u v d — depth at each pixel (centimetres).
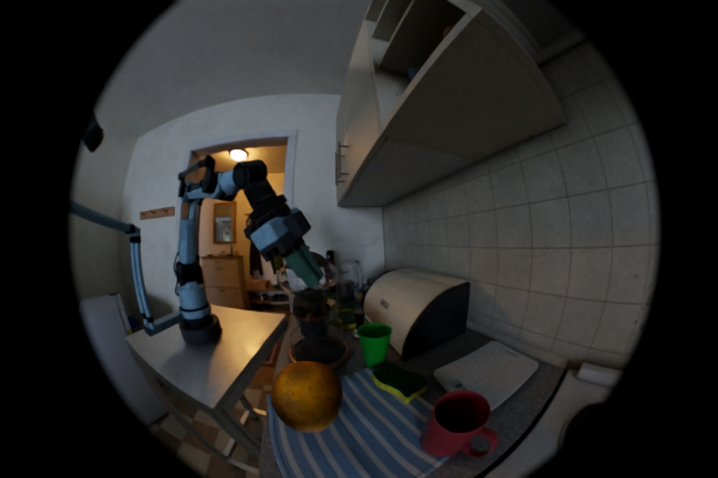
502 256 35.6
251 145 103.1
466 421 10.9
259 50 53.3
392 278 63.3
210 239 232.5
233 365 23.2
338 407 16.7
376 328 39.0
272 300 233.5
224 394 13.8
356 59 47.6
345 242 112.9
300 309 37.3
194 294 30.0
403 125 27.8
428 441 8.7
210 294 203.2
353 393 24.0
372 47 31.9
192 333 24.8
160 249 68.1
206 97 71.1
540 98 11.3
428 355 34.7
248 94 90.8
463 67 12.3
